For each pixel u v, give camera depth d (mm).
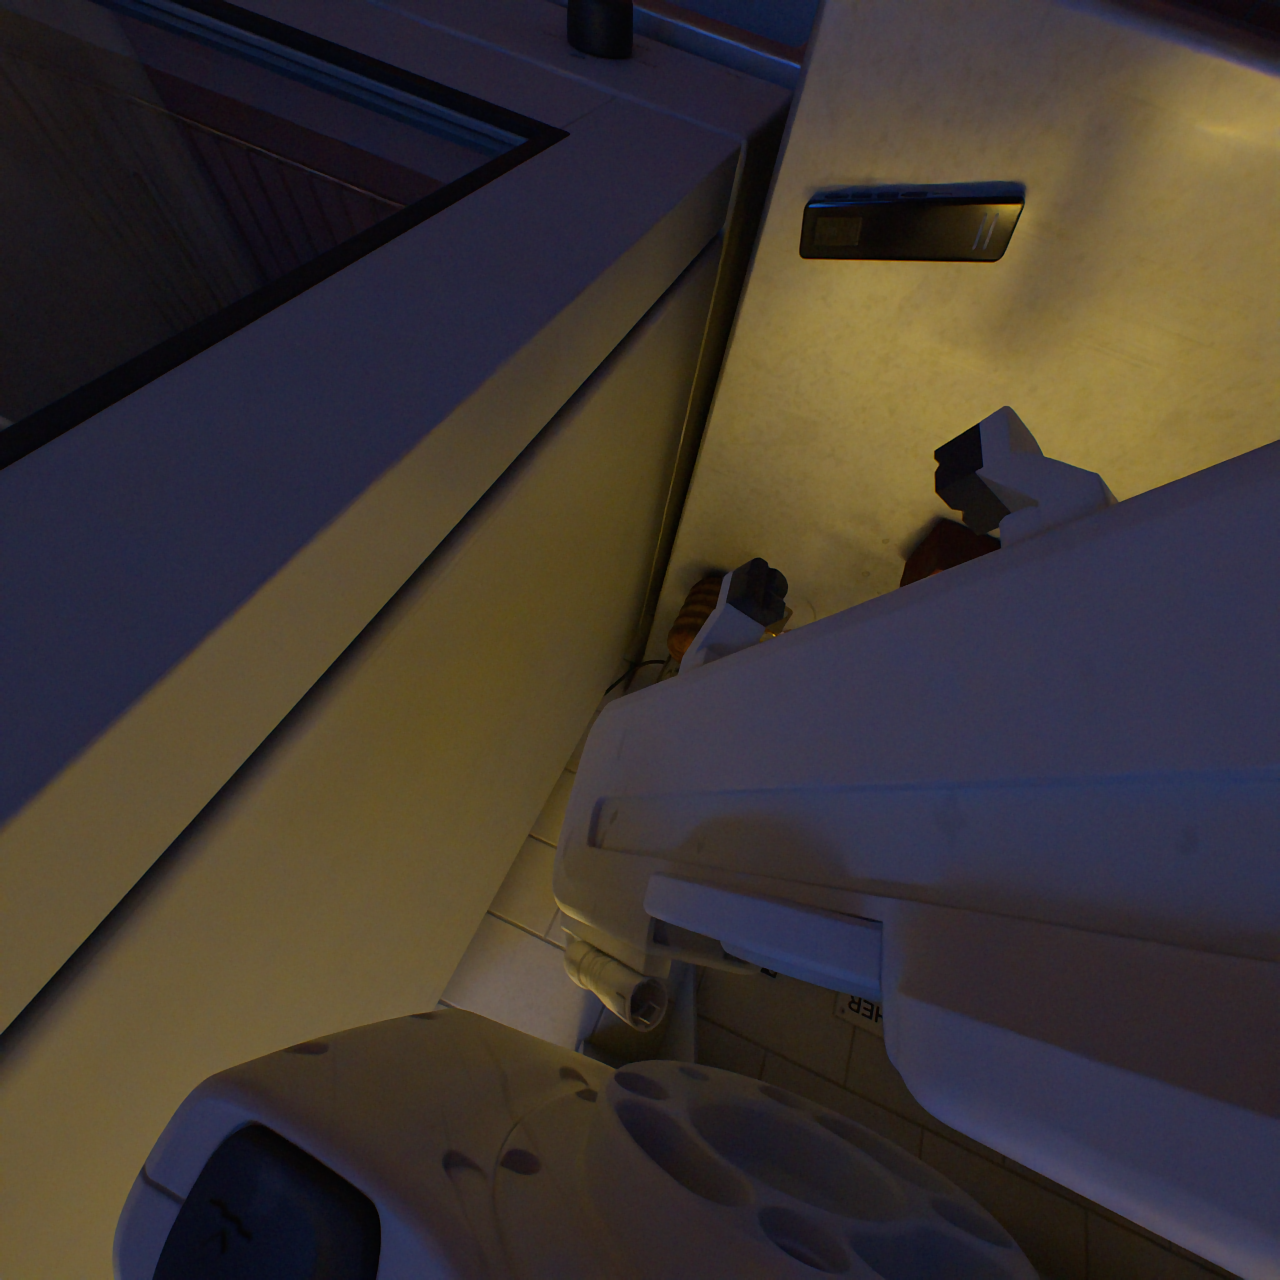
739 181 269
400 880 245
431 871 288
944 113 193
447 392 135
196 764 104
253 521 107
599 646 485
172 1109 147
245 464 114
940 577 78
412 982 364
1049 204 201
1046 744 54
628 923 105
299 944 176
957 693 66
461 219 177
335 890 184
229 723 108
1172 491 56
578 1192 64
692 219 232
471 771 276
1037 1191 533
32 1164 107
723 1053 548
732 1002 572
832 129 208
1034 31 170
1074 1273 507
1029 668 60
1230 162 176
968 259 217
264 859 136
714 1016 563
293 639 114
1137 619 53
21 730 82
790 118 211
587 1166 66
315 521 110
